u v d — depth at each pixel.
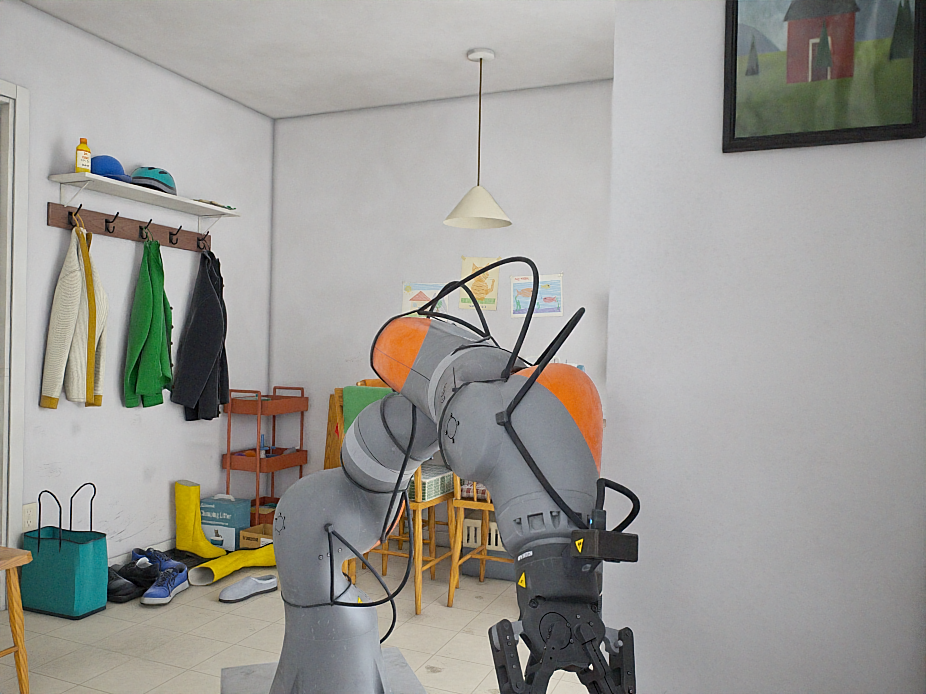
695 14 0.906
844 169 0.842
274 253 4.449
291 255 4.401
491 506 3.007
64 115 3.141
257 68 3.623
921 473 0.812
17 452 2.964
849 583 0.839
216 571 3.289
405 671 1.535
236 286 4.175
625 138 0.938
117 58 3.388
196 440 3.909
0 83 2.867
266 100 4.102
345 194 4.258
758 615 0.876
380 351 1.077
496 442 0.705
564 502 0.670
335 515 1.294
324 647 1.296
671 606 0.914
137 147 3.505
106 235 3.331
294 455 4.183
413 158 4.090
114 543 3.431
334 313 4.284
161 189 3.384
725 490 0.890
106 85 3.335
